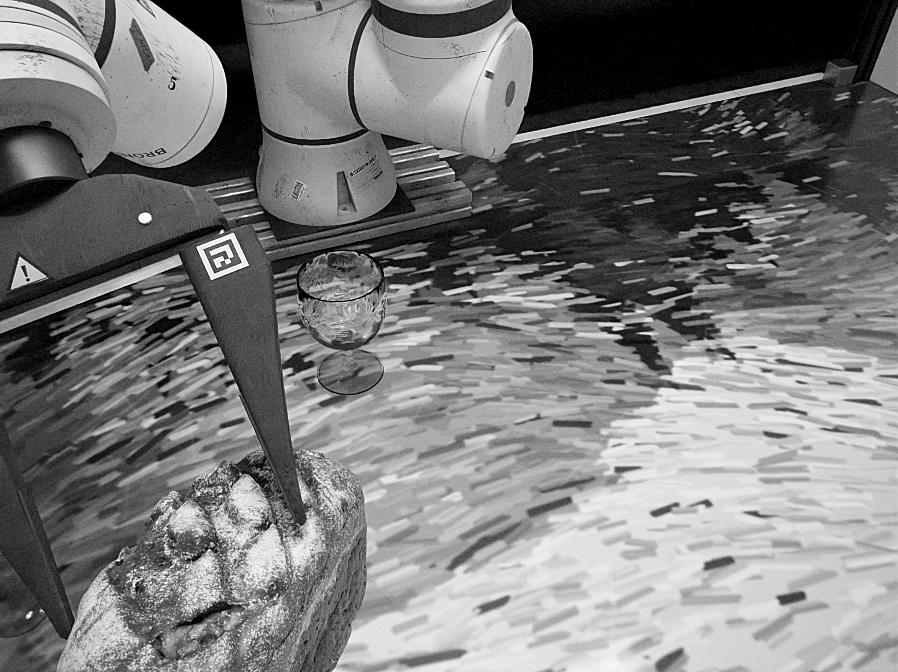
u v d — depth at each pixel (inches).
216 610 12.33
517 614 28.41
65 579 29.45
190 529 13.21
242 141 114.61
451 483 32.68
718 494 32.33
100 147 16.55
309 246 44.26
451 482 32.72
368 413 35.55
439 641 27.66
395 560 30.01
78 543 30.58
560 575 29.57
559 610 28.53
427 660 27.16
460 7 32.80
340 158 41.78
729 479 32.90
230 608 12.46
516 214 47.49
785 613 28.52
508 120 38.30
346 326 33.19
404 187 47.27
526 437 34.53
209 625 12.20
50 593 12.87
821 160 52.18
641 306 41.15
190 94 20.92
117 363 37.90
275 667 12.27
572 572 29.66
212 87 21.74
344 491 15.55
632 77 130.83
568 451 33.96
